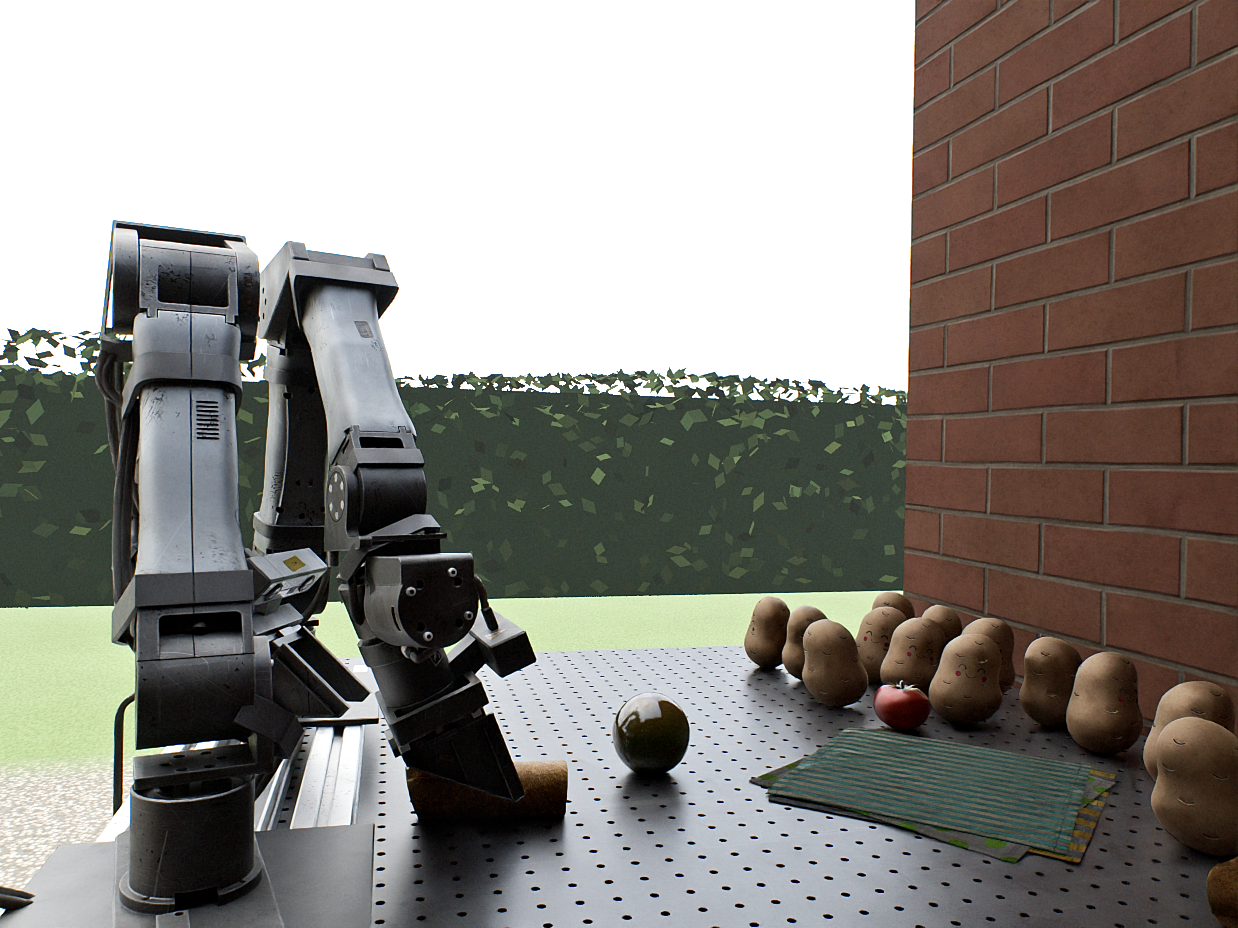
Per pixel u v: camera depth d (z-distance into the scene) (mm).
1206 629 1021
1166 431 1078
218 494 545
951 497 1481
